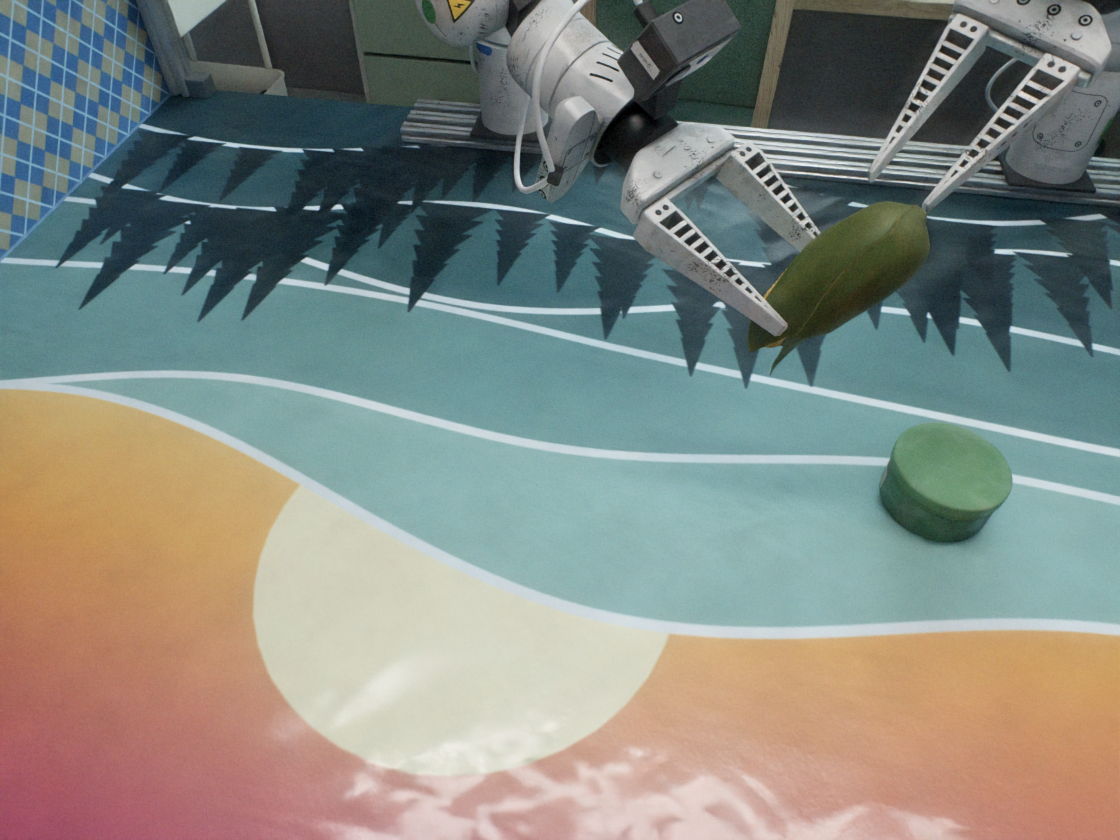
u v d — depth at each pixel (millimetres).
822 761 556
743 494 708
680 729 569
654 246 570
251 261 924
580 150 579
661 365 816
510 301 881
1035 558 667
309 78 2788
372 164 1066
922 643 615
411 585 645
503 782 544
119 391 785
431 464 728
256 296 883
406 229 969
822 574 655
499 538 675
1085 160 982
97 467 722
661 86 524
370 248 943
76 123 1009
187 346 828
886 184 1039
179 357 817
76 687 586
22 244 942
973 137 2561
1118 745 565
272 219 980
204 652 605
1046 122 963
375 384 794
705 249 564
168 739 561
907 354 830
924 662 605
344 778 545
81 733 564
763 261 933
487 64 1010
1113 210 1010
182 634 614
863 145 1075
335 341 835
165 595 637
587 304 879
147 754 555
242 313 864
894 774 550
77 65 998
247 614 626
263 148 1091
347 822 527
